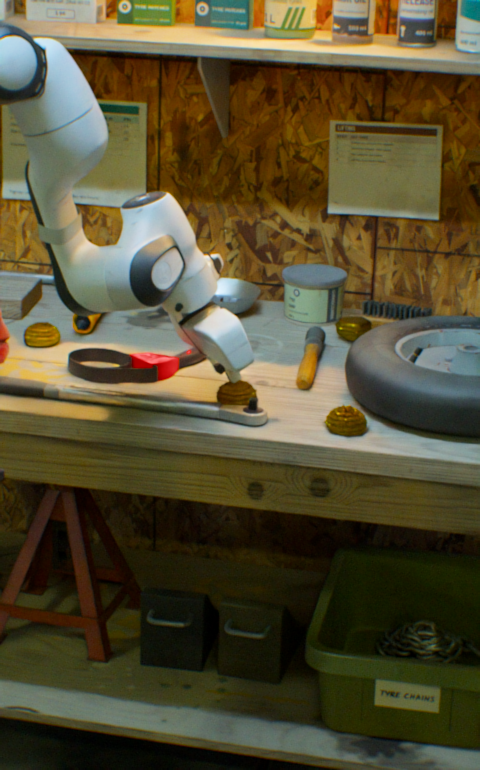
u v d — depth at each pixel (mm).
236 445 2433
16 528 3375
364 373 2492
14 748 3018
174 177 3046
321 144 2961
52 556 3068
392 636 2924
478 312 2998
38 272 3173
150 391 2591
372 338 2585
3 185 3123
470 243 2958
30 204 3130
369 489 2436
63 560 2942
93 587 2882
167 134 3022
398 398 2435
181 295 2413
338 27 2724
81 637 2954
